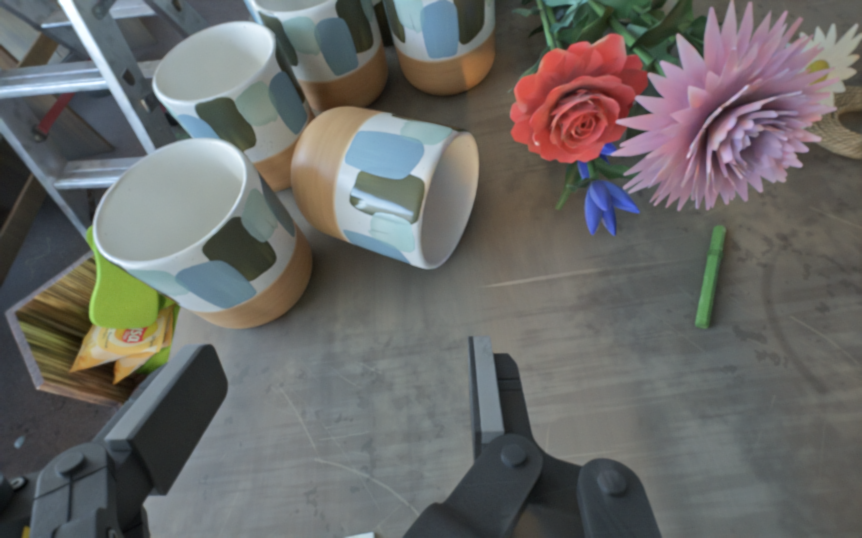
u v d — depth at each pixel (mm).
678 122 203
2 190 1543
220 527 235
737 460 215
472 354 117
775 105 181
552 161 329
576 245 290
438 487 229
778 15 374
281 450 250
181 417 115
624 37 264
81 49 1294
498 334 266
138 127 1053
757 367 235
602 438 229
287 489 239
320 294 300
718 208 288
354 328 283
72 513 81
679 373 240
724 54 184
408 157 229
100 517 77
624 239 287
